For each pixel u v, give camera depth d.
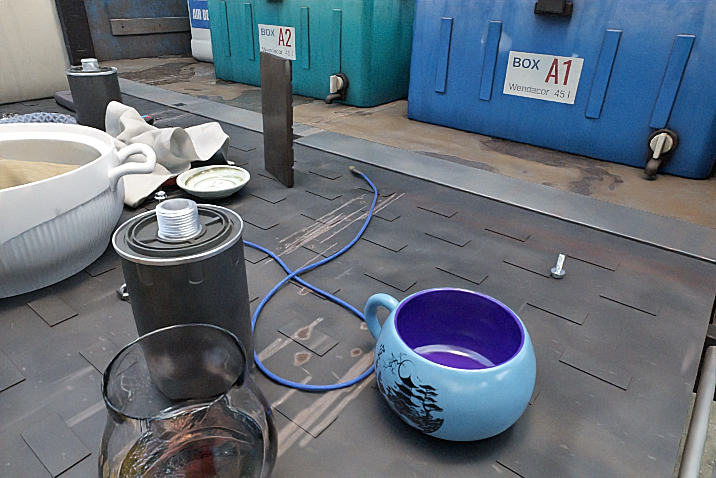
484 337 0.374
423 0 0.942
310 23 1.144
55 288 0.459
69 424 0.321
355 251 0.538
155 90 1.261
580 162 0.834
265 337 0.405
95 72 0.788
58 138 0.556
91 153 0.552
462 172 0.774
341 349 0.394
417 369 0.293
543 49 0.838
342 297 0.459
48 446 0.305
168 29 1.795
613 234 0.599
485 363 0.369
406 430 0.325
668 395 0.359
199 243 0.289
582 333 0.421
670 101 0.748
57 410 0.331
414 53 0.997
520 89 0.887
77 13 1.520
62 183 0.420
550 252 0.548
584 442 0.320
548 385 0.365
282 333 0.409
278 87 0.649
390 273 0.497
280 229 0.580
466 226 0.601
